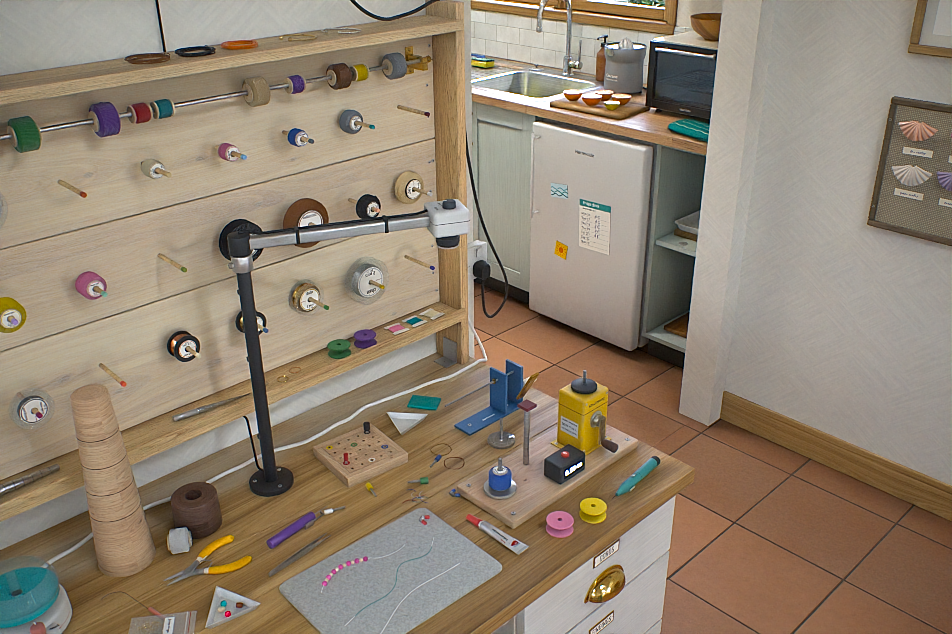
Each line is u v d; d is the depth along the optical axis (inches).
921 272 96.93
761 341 114.52
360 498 60.08
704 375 118.92
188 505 55.86
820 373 109.79
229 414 60.25
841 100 97.34
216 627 49.95
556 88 155.11
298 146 58.48
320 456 63.52
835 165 100.12
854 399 107.55
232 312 61.38
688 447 116.78
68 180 50.91
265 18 57.18
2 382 51.93
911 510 104.89
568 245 138.84
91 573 53.92
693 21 124.86
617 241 131.40
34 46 48.32
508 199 147.52
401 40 64.05
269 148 59.34
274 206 61.04
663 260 132.49
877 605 91.50
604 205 130.96
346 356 66.89
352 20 61.75
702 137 116.35
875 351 103.66
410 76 65.65
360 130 64.05
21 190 49.31
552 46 160.26
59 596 49.95
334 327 68.20
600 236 133.42
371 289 67.05
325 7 59.96
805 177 103.16
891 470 106.44
